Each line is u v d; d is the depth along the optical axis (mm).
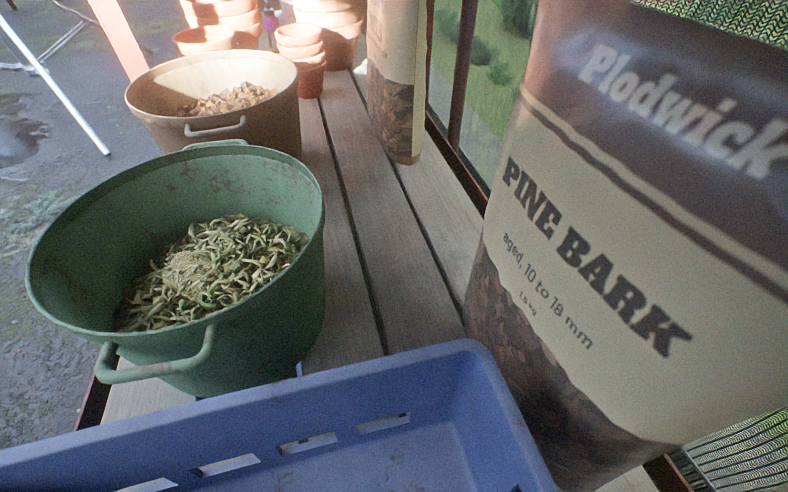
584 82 209
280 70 638
